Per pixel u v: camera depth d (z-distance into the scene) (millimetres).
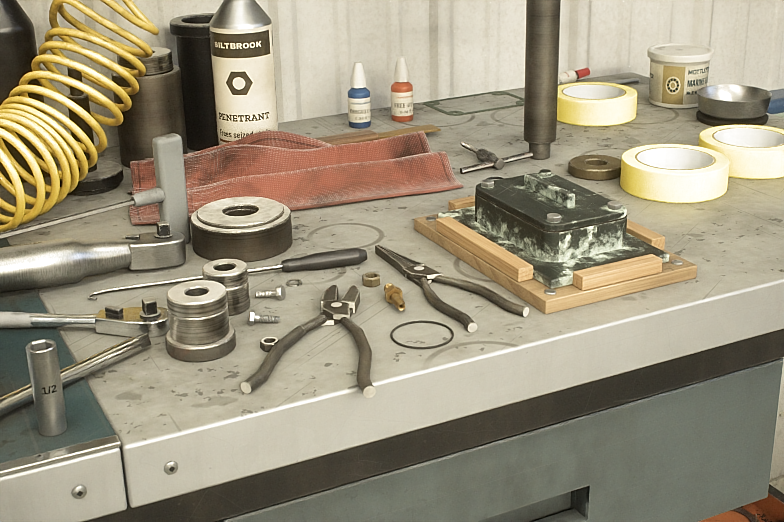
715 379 1013
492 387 865
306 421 799
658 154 1232
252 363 847
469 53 1607
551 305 915
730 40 1813
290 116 1508
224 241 1024
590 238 972
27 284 961
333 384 814
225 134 1246
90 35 1149
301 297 957
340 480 856
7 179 1254
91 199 1206
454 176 1234
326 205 1164
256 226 1030
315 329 899
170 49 1412
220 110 1240
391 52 1549
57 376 738
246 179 1176
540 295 921
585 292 927
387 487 884
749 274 984
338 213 1150
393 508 893
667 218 1117
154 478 759
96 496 744
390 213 1147
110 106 1157
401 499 894
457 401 854
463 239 1018
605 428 970
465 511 928
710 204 1152
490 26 1605
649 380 969
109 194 1220
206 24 1305
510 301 941
